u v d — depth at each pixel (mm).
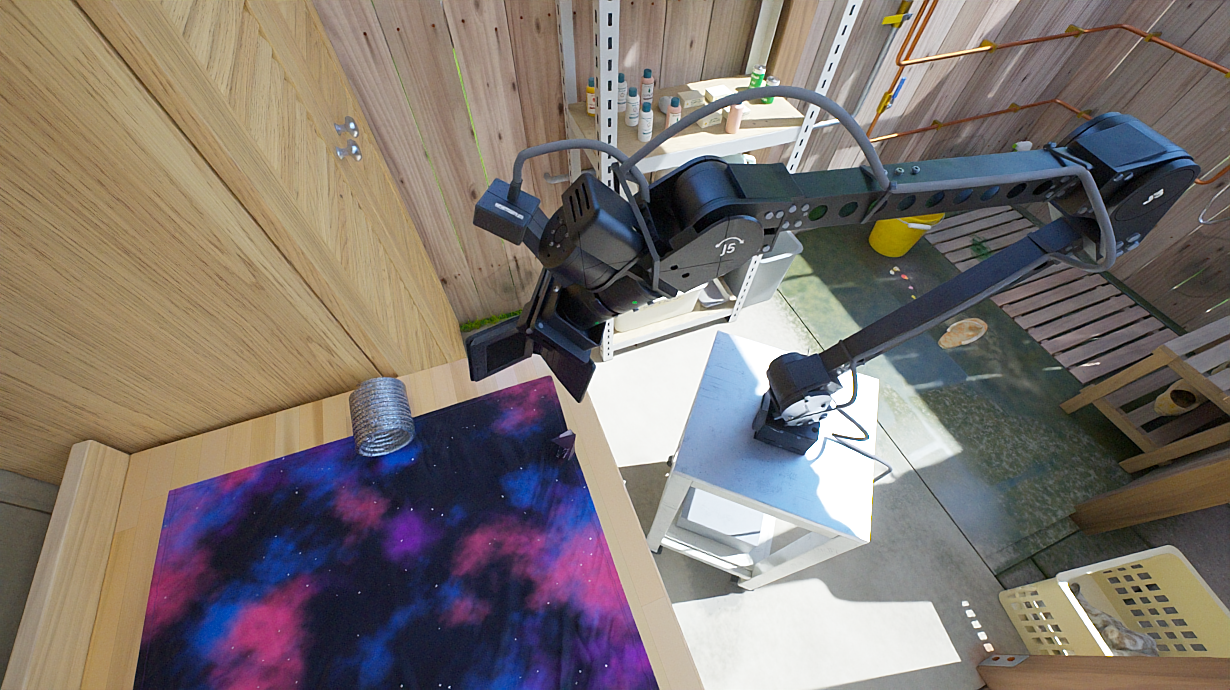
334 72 922
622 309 402
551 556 521
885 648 1263
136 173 357
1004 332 1855
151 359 494
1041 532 1455
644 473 1518
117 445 574
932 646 1269
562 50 1066
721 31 1254
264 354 546
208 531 523
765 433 752
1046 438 1593
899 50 1483
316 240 508
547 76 1178
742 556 1180
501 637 476
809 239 2151
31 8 273
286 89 588
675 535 1203
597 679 459
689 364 1768
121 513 532
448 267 1551
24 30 279
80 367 470
